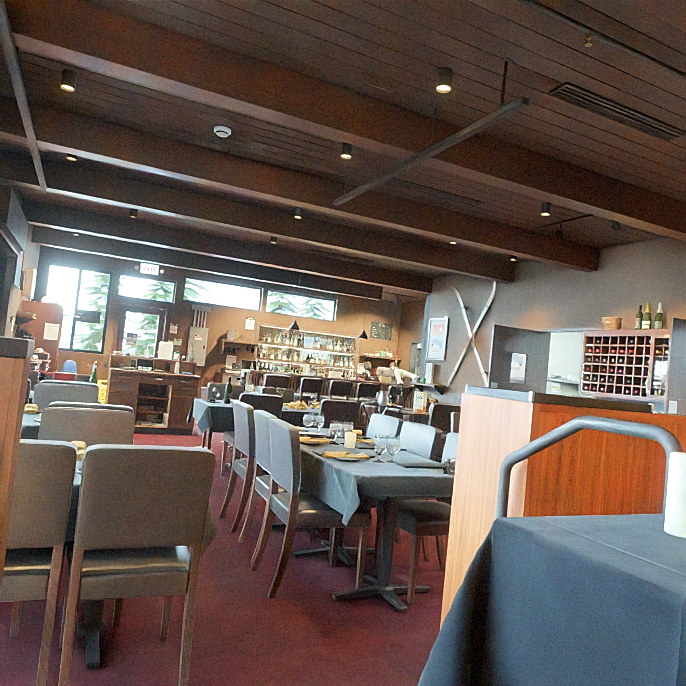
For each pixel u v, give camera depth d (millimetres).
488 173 4130
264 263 8950
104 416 2999
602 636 617
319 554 3819
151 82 3238
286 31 3086
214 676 2278
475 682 817
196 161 4911
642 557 674
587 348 6597
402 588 3312
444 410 7746
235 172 5056
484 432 2052
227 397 6343
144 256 9962
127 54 3084
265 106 3415
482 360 8763
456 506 2150
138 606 2822
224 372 11822
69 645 1947
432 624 2966
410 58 3223
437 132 3940
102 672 2225
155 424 8684
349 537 4339
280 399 5803
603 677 610
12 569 1974
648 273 6326
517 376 8010
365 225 7053
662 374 5700
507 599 759
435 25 2897
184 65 3212
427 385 9628
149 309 11953
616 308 6656
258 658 2450
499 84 3403
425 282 10220
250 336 12701
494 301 8662
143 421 8691
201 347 12140
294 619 2858
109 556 2157
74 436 2918
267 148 4824
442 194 5490
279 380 9379
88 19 3002
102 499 1978
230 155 5036
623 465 2036
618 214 4722
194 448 2112
